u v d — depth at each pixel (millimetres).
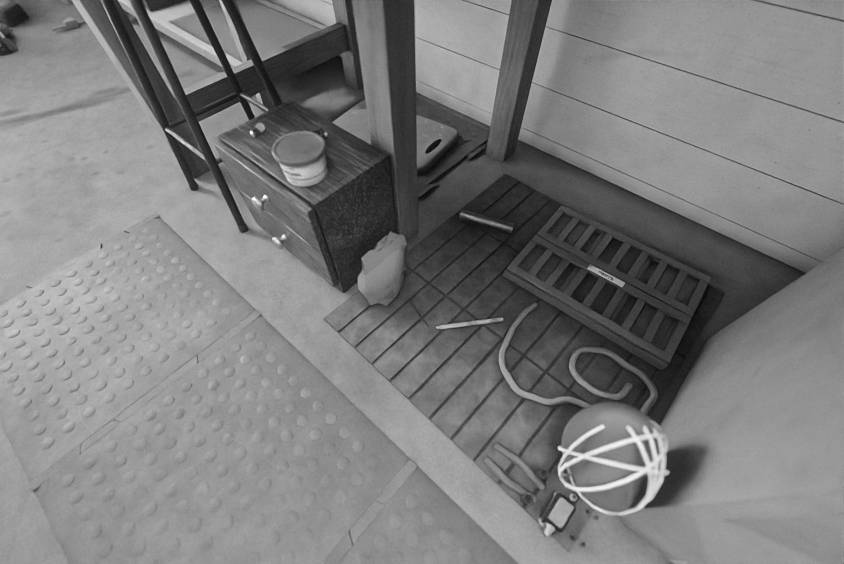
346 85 1465
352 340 841
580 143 1114
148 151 1240
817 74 708
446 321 866
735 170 895
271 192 731
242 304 897
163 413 753
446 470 695
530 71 987
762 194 890
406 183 842
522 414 746
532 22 865
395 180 807
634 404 759
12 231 1042
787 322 562
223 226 1047
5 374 802
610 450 514
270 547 627
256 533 638
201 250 998
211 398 769
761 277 935
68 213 1080
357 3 566
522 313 861
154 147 1252
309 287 928
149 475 690
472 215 1022
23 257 989
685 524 504
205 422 742
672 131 931
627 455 499
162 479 685
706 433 549
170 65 725
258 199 754
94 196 1120
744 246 992
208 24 885
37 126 1325
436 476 689
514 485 668
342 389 783
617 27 870
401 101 678
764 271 945
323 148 662
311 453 709
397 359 814
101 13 803
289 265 968
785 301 617
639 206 1078
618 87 949
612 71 935
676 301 855
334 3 1239
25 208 1093
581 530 637
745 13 720
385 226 886
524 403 758
